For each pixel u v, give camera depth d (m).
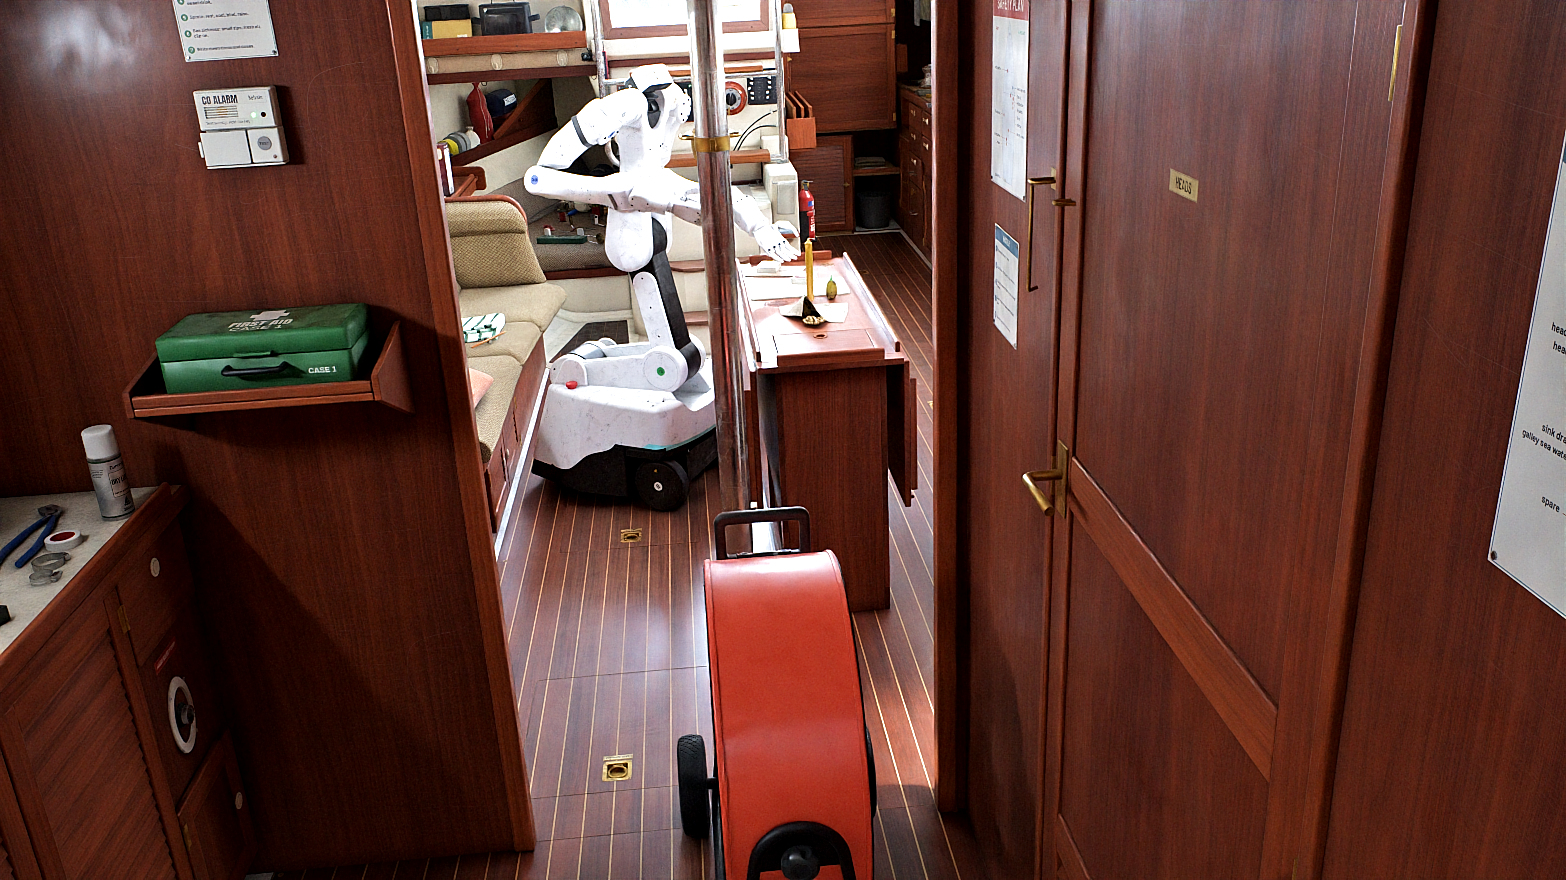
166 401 2.043
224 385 2.087
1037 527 1.959
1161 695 1.465
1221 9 1.169
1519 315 0.778
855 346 3.386
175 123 2.100
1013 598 2.151
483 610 2.456
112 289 2.189
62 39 2.040
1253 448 1.171
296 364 2.085
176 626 2.311
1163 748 1.472
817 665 2.012
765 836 1.940
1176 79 1.286
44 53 2.045
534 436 4.976
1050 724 1.946
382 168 2.154
